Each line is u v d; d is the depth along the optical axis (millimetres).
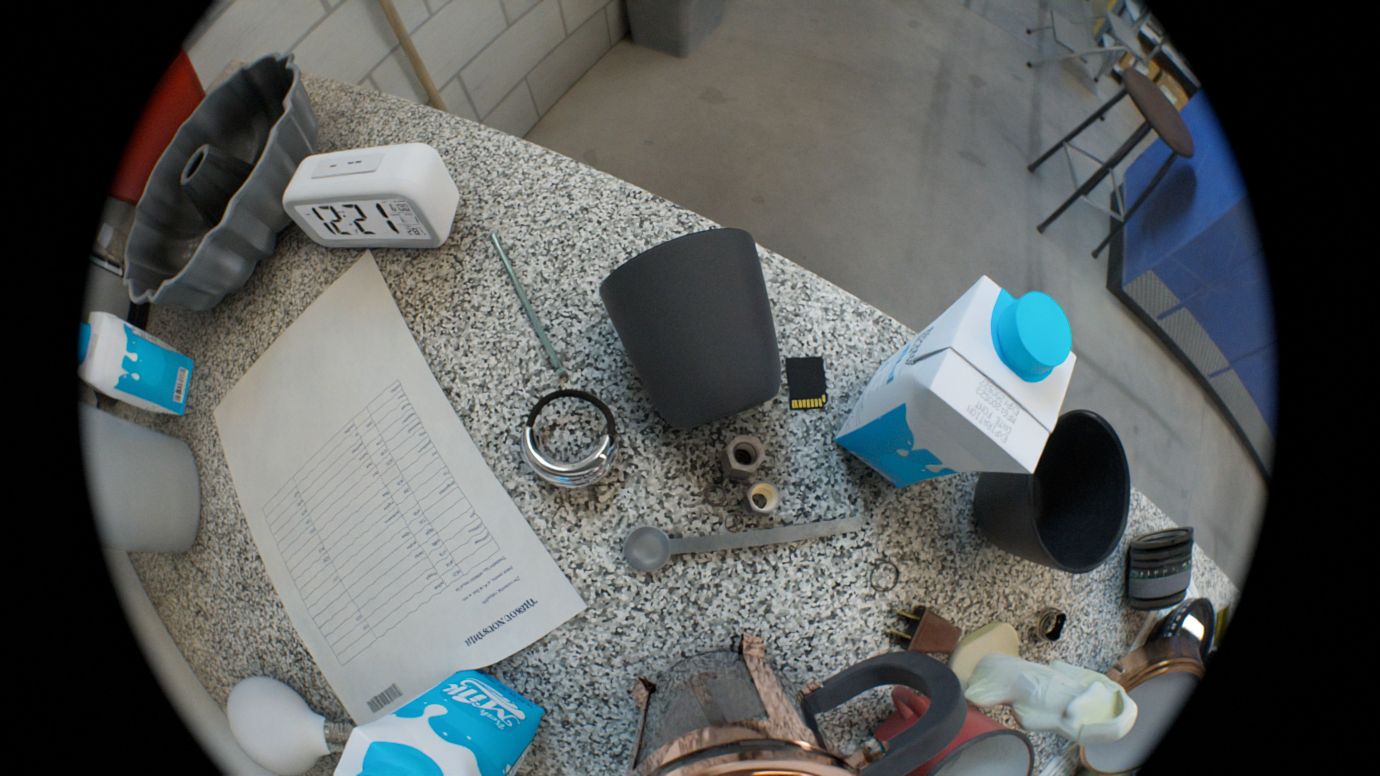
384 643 267
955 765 235
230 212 246
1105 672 247
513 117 1325
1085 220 1370
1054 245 1339
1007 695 206
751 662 232
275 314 326
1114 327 1269
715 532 287
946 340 177
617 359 313
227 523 283
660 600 278
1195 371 1193
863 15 1603
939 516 286
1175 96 1338
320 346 316
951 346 172
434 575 279
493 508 290
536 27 1152
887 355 312
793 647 269
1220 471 1123
